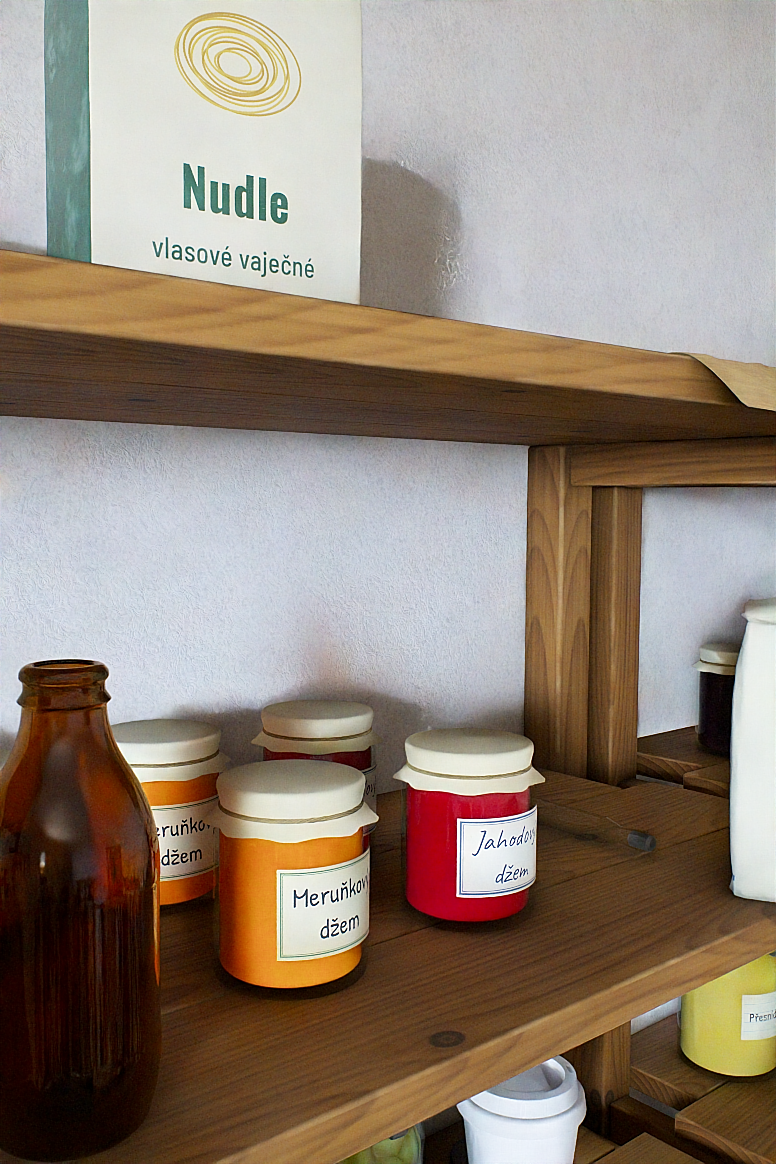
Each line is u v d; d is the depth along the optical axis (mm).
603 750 1001
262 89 493
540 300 969
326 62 511
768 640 626
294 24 500
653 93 1056
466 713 938
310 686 828
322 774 537
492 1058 472
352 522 846
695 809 832
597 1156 901
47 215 500
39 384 480
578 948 571
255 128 493
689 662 1148
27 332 331
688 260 1108
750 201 1174
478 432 786
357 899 519
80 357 388
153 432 732
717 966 583
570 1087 764
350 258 525
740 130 1155
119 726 648
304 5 503
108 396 533
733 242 1158
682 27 1080
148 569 735
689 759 995
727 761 993
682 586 1132
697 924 604
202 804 615
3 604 672
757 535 1219
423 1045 467
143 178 466
